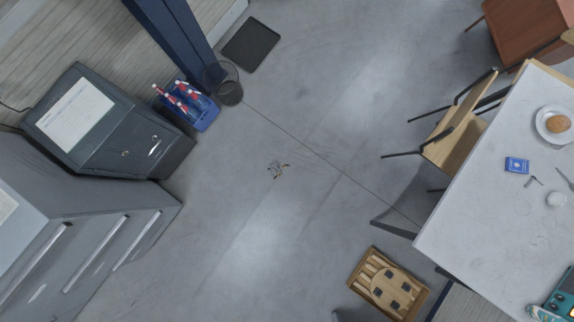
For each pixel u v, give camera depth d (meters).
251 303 1.681
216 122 1.878
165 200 1.559
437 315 1.585
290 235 1.747
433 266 1.708
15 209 0.751
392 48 1.960
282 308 1.675
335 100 1.898
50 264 0.885
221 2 1.758
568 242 1.020
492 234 1.027
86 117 1.049
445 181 1.797
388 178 1.803
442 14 2.003
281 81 1.925
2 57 0.941
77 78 1.083
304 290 1.691
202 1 1.603
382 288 1.640
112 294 1.696
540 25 1.440
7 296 0.772
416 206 1.771
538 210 1.041
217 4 1.736
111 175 1.218
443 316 1.541
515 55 1.617
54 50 1.070
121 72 1.419
